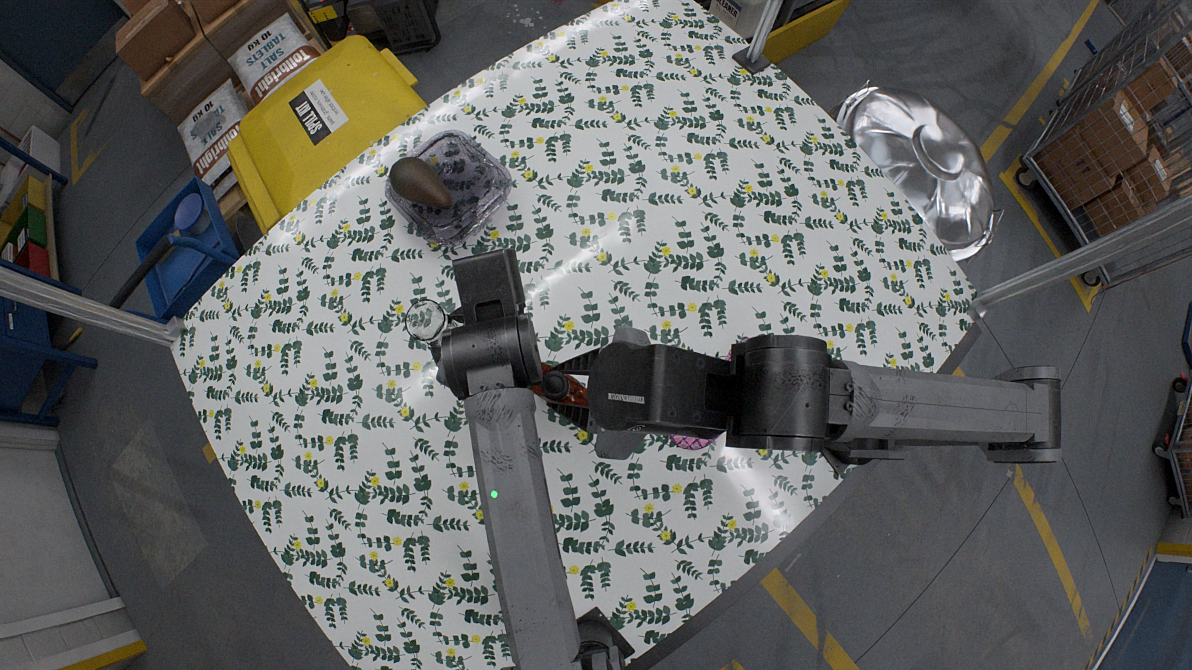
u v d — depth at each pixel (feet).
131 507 4.929
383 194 2.606
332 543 2.252
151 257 2.258
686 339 2.445
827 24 5.787
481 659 2.148
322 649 4.680
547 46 2.800
